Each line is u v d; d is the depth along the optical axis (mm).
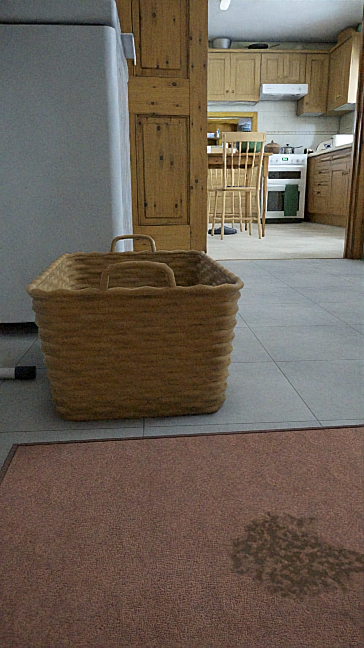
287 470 663
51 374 797
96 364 793
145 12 2374
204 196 2662
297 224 6287
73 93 1183
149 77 2450
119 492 617
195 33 2440
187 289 755
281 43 6438
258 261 2812
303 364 1100
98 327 767
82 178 1237
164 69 2465
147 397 822
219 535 538
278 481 638
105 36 1156
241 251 3319
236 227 5795
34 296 752
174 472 661
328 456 698
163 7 2385
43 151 1214
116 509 584
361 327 1402
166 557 506
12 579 478
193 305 772
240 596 456
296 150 6806
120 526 554
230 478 646
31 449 724
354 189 2783
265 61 6189
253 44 6165
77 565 496
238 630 420
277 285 2062
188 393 831
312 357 1147
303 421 824
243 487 626
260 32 6050
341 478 644
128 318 766
